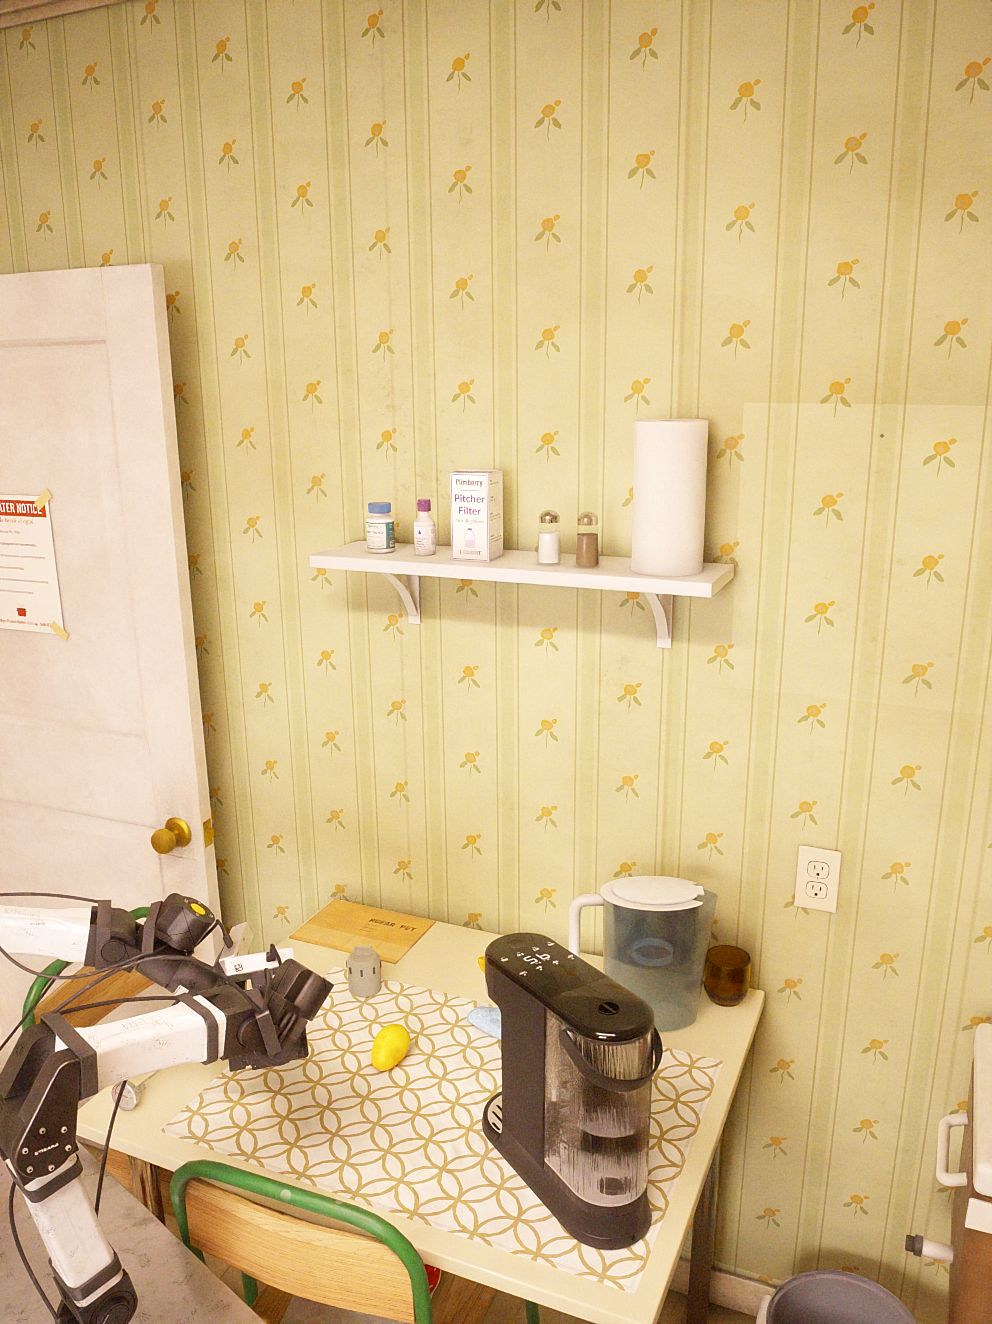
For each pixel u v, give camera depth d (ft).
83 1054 3.437
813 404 5.173
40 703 7.156
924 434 5.004
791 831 5.793
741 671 5.675
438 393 5.967
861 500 5.199
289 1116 5.062
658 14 4.985
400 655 6.523
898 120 4.699
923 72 4.608
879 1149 6.075
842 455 5.180
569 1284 4.097
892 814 5.541
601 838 6.286
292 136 5.916
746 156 4.998
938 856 5.499
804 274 5.033
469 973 6.282
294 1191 4.209
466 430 5.957
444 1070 5.398
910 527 5.139
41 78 6.497
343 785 6.966
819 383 5.136
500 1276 4.145
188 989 4.748
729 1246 6.684
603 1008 4.186
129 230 6.522
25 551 6.829
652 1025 4.079
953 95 4.585
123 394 6.220
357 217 5.886
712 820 5.967
